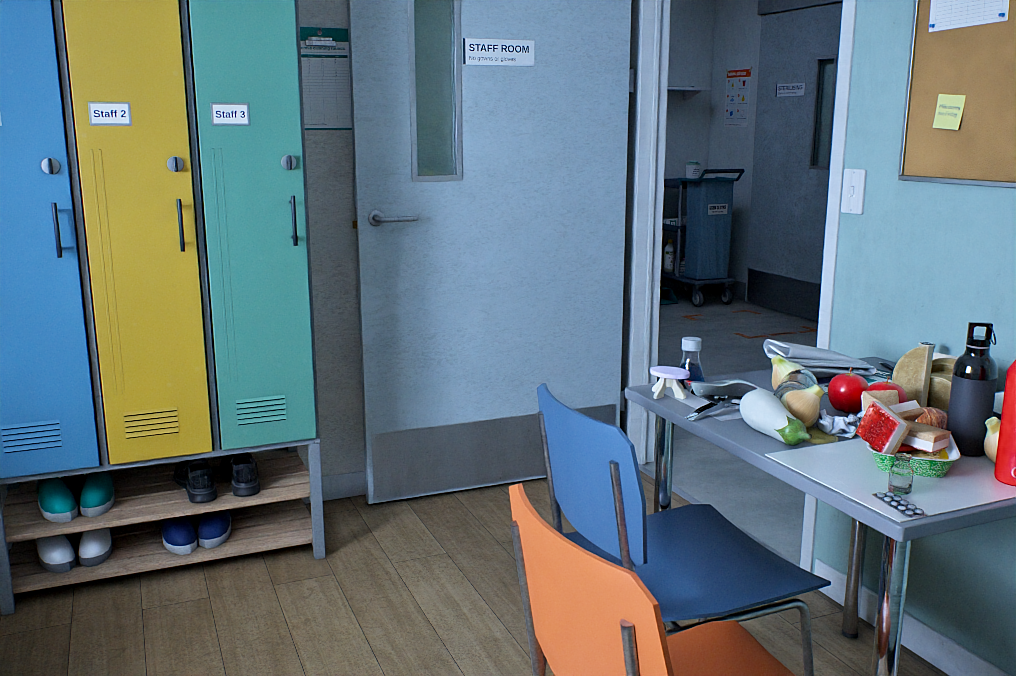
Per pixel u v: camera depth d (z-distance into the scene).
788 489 3.434
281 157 2.572
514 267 3.297
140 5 2.359
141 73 2.392
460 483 3.395
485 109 3.136
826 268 2.546
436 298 3.211
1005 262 2.039
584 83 3.251
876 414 1.589
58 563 2.663
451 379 3.296
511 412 3.413
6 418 2.436
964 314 2.150
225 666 2.311
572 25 3.189
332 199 3.131
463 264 3.222
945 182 2.145
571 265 3.380
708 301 7.108
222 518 2.882
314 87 3.025
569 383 3.480
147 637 2.442
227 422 2.665
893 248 2.330
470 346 3.297
